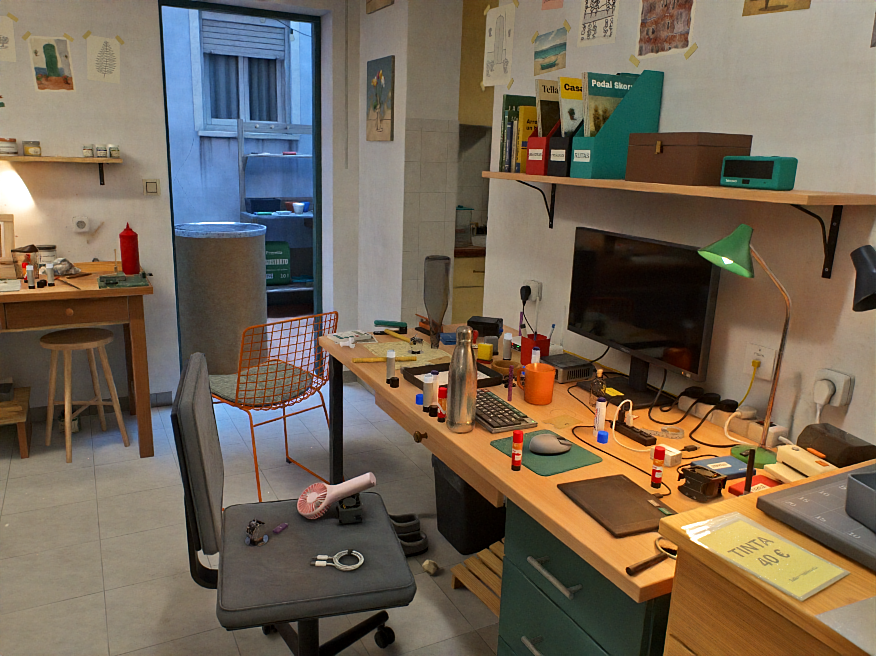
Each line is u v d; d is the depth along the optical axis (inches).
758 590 34.47
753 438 64.89
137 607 84.05
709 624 38.35
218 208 231.81
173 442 131.00
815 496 41.26
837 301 59.92
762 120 64.92
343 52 149.09
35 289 111.12
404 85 132.31
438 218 141.40
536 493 53.48
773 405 60.13
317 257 165.21
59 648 76.82
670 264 67.88
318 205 162.33
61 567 91.43
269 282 232.81
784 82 62.62
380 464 124.71
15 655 75.56
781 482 56.74
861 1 56.06
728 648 37.31
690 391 70.99
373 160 148.86
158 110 135.38
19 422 120.59
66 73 126.99
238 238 161.64
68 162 130.48
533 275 99.81
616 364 85.69
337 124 152.15
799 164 61.99
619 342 75.62
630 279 73.26
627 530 47.86
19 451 125.03
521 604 56.72
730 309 69.90
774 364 65.87
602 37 83.02
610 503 51.52
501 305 108.12
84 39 127.07
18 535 98.48
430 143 136.71
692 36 71.23
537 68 94.85
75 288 112.90
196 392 56.16
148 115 134.78
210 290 162.08
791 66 61.90
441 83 134.98
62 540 97.62
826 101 59.32
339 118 152.05
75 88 128.17
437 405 68.68
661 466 54.40
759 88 64.92
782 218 63.93
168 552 95.60
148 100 134.18
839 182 58.90
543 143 79.75
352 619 83.20
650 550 46.18
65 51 126.13
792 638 33.73
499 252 107.36
